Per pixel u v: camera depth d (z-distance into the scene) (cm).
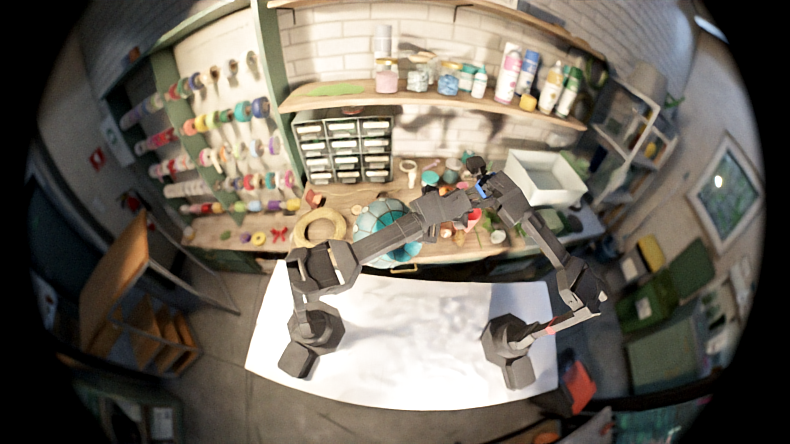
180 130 62.1
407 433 80.4
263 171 108.1
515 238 79.0
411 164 107.6
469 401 45.3
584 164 86.9
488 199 49.2
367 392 48.1
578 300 26.9
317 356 54.1
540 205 84.4
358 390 48.4
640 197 128.2
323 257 36.2
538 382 45.7
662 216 96.3
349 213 85.4
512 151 93.2
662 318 57.7
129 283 41.0
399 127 100.2
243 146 81.9
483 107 63.7
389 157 96.5
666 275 78.8
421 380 51.3
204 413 59.0
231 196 111.8
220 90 66.5
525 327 50.1
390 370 53.5
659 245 98.1
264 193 121.8
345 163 89.1
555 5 45.1
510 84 59.5
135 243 52.0
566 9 44.7
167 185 89.8
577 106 82.2
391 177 96.9
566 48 60.9
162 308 88.3
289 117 78.5
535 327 45.2
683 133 55.8
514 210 37.9
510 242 77.1
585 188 78.7
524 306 66.5
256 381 92.8
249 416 72.2
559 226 73.0
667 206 89.3
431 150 112.1
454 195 40.7
